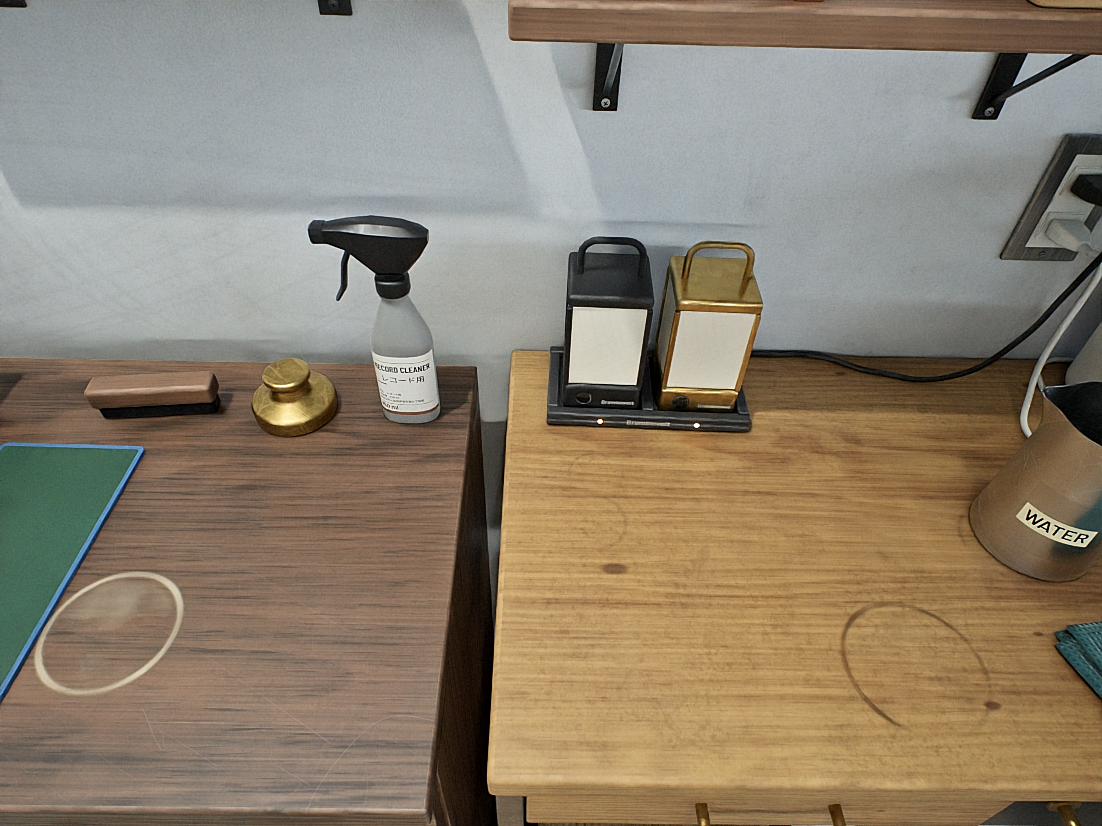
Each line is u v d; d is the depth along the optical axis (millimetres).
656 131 581
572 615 519
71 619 508
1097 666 488
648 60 543
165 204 629
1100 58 541
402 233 526
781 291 692
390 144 590
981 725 467
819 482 617
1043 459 508
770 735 460
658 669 491
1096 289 689
